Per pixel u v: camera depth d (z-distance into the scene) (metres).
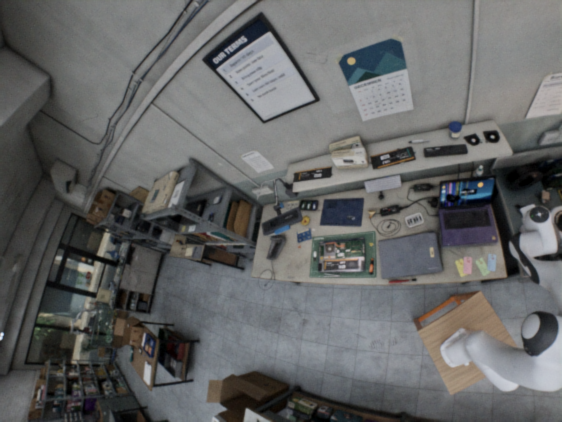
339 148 0.970
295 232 1.589
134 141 1.222
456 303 1.229
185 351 2.398
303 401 1.342
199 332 2.671
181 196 1.264
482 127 0.649
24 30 0.400
